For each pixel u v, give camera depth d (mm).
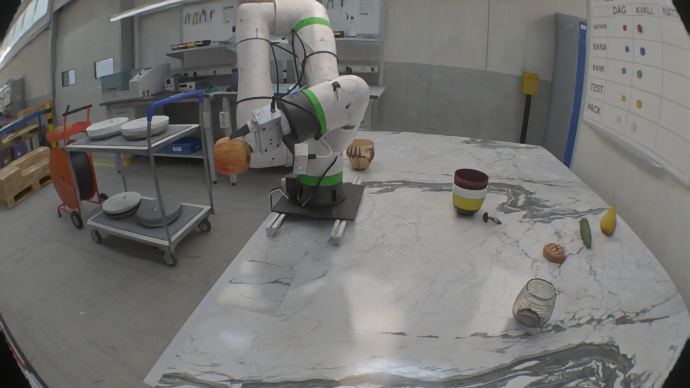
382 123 3333
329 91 655
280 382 472
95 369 1034
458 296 676
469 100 3068
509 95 2959
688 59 501
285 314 627
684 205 649
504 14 2652
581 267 732
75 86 3716
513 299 651
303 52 874
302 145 611
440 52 2943
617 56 1076
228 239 2221
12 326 952
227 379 465
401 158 1546
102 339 1222
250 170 3481
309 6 905
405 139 1865
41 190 2842
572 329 537
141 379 1075
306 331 587
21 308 1155
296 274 751
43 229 2067
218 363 494
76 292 1485
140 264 1857
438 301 665
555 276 711
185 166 3594
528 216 1016
